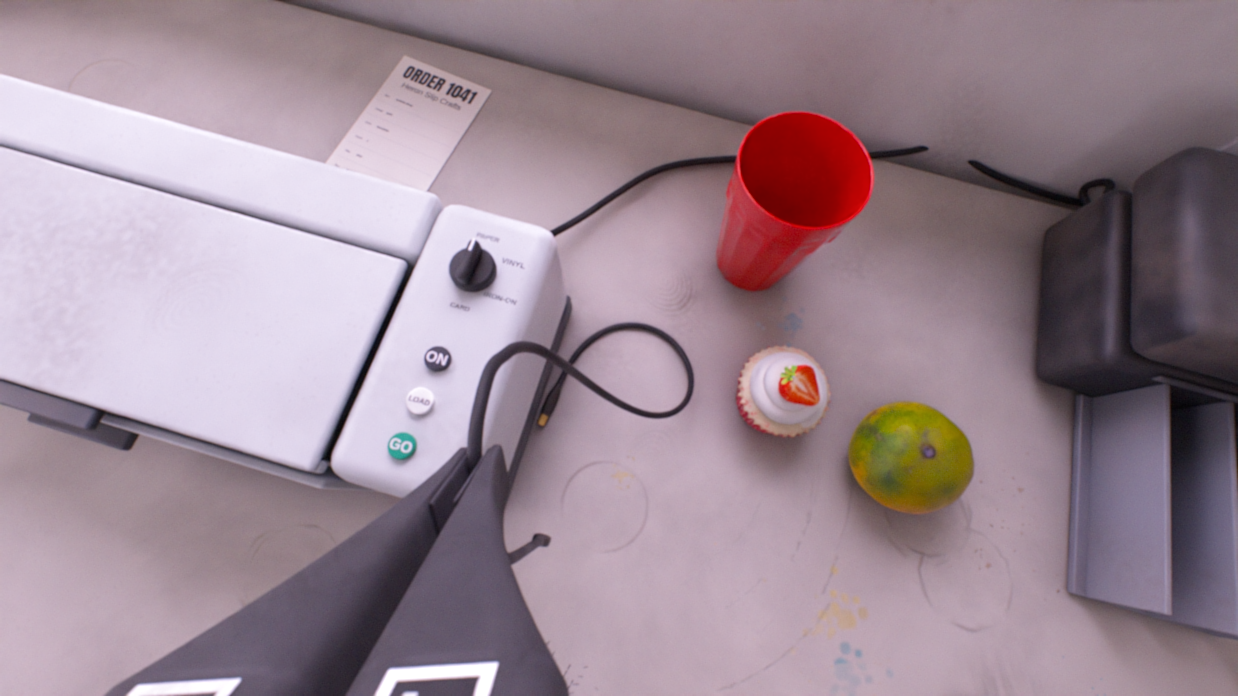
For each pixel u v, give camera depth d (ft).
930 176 1.587
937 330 1.441
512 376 0.948
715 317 1.425
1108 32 1.160
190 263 0.938
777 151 1.228
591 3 1.451
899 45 1.320
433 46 1.650
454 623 0.301
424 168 1.518
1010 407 1.386
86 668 1.130
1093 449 1.324
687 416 1.343
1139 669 1.216
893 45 1.324
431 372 0.899
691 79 1.600
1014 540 1.288
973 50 1.280
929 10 1.221
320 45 1.633
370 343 0.918
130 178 0.992
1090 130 1.391
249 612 0.329
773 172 1.295
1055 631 1.232
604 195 1.521
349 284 0.939
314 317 0.918
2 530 1.201
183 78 1.577
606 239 1.480
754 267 1.279
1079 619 1.242
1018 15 1.179
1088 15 1.140
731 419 1.346
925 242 1.520
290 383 0.883
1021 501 1.316
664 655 1.183
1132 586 1.137
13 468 1.240
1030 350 1.436
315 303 0.926
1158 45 1.157
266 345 0.900
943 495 1.133
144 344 0.892
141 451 1.263
